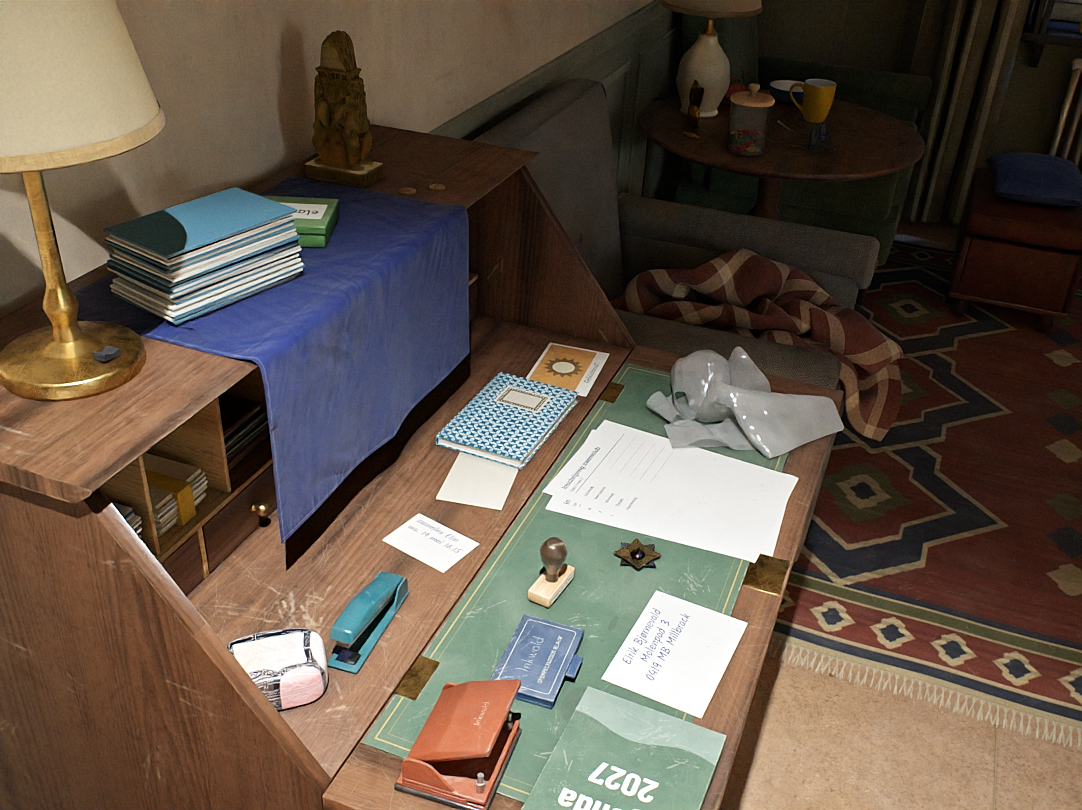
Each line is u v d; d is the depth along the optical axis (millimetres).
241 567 1265
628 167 3469
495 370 1696
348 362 1248
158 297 1143
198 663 965
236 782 1040
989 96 4111
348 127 1487
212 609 1201
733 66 3647
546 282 1776
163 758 1070
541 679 1112
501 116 2360
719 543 1343
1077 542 2610
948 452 2934
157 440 956
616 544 1333
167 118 1360
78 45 848
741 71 3780
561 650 1150
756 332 2378
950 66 4076
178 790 1090
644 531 1357
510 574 1275
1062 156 4246
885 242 3538
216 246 1143
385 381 1342
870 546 2562
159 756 1071
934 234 4345
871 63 4443
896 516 2670
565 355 1746
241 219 1184
